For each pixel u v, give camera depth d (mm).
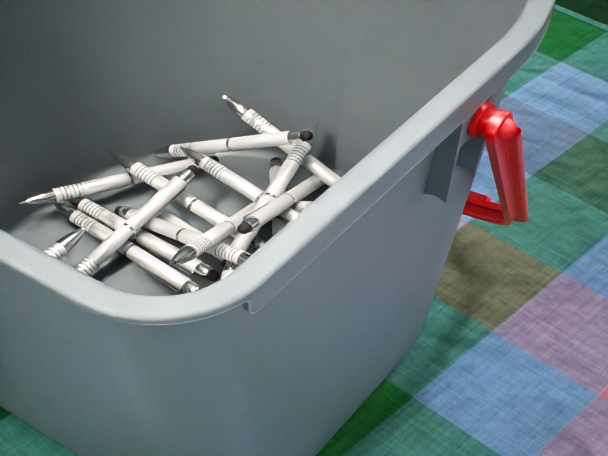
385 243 383
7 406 513
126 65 610
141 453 409
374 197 308
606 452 516
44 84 579
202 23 601
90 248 615
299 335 356
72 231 625
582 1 2498
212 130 671
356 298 394
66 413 434
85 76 599
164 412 337
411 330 530
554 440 521
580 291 601
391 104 593
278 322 327
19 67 555
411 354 562
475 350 565
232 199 651
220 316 282
